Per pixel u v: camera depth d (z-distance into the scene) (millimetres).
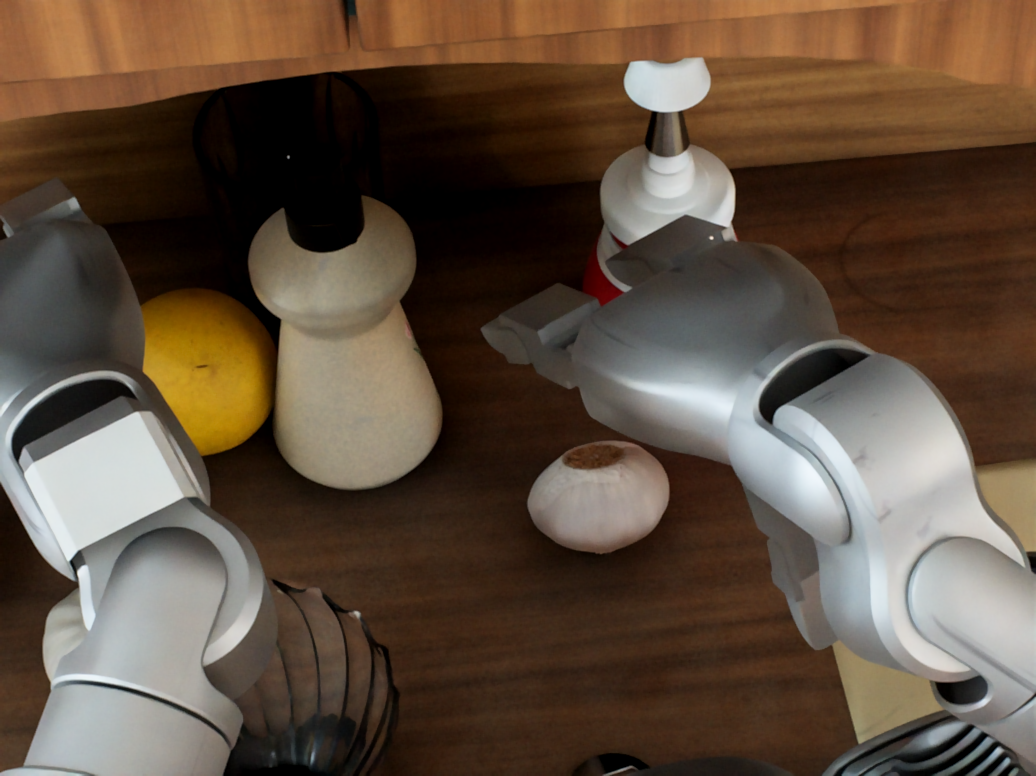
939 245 1176
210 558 788
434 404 1098
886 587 789
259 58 735
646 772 531
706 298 868
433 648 1050
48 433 852
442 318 1165
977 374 1126
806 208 1196
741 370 832
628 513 1040
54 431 821
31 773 758
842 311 1154
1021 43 781
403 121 1176
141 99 775
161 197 1203
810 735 1014
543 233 1195
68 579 1083
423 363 1087
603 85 1166
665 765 534
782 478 799
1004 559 796
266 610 801
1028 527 1072
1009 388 1120
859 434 780
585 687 1034
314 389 1057
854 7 736
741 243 895
